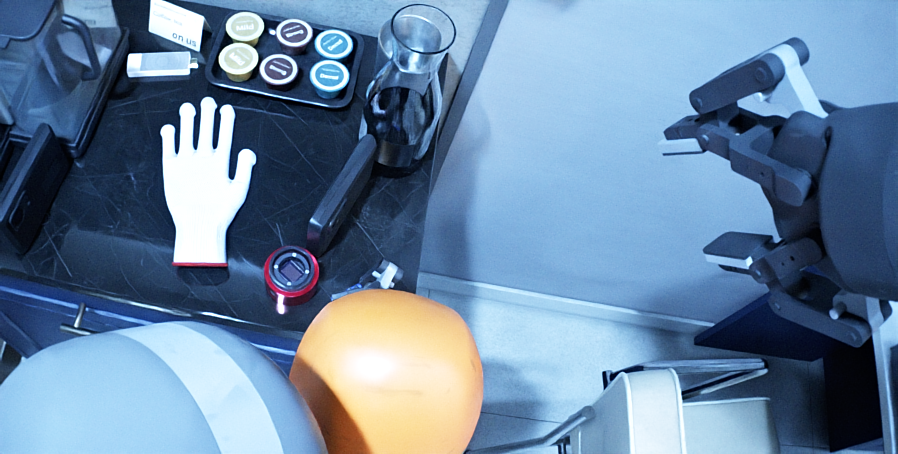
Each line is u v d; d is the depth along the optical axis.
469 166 1.276
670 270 1.567
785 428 1.815
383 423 0.385
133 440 0.227
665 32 0.913
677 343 1.869
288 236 0.809
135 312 0.846
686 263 1.527
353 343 0.388
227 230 0.795
